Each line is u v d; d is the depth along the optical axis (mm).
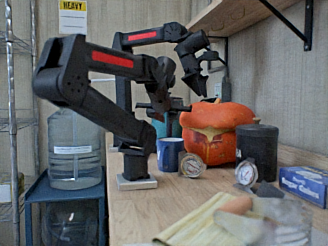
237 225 397
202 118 828
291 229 448
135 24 1709
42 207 1669
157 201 572
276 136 702
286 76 854
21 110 1607
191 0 1757
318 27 726
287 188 631
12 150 1188
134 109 1744
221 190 641
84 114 544
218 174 775
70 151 1317
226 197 564
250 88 1064
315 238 420
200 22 1009
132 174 654
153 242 398
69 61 455
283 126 871
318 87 728
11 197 1301
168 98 768
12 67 1170
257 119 725
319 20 722
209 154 824
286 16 851
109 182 700
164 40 979
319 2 721
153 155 1029
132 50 1119
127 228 453
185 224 440
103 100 546
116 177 744
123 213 512
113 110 571
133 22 1705
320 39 719
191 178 736
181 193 620
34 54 1560
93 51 520
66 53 461
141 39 1026
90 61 514
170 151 783
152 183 649
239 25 1050
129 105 1104
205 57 916
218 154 818
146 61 654
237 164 734
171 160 786
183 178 736
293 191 612
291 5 828
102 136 1714
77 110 530
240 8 851
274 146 698
